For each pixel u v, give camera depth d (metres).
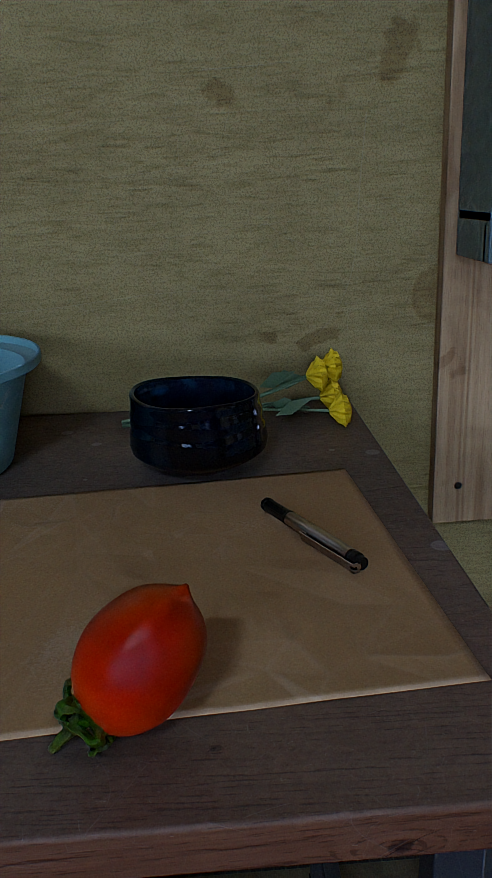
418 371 0.878
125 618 0.319
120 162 0.784
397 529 0.537
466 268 0.819
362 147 0.792
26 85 0.755
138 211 0.801
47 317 0.833
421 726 0.344
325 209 0.811
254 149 0.787
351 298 0.845
